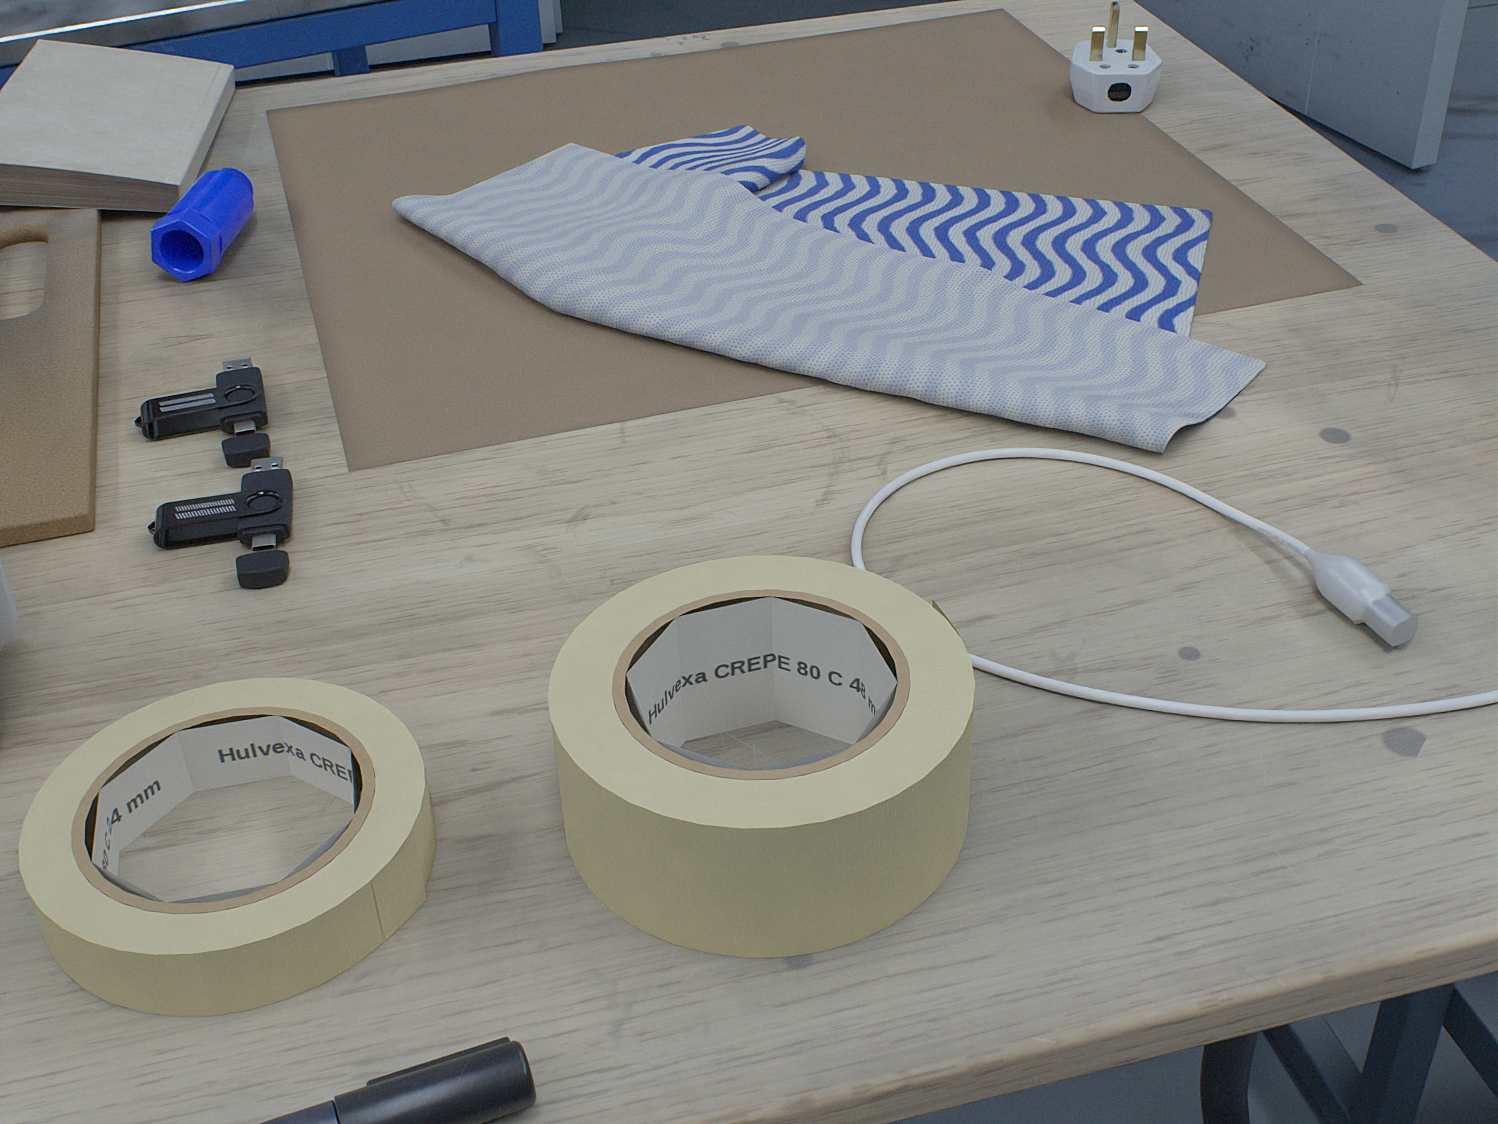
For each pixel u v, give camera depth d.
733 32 1.066
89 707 0.571
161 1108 0.443
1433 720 0.545
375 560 0.633
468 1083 0.427
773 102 0.970
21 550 0.645
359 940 0.477
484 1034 0.459
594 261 0.783
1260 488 0.652
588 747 0.476
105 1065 0.455
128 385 0.741
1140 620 0.590
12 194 0.859
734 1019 0.460
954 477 0.664
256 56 1.094
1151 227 0.828
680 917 0.474
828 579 0.534
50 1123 0.441
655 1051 0.453
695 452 0.684
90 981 0.470
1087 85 0.939
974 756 0.539
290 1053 0.456
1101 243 0.816
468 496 0.664
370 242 0.845
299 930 0.461
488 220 0.828
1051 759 0.537
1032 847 0.507
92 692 0.578
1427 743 0.537
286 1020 0.465
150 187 0.863
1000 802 0.522
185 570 0.631
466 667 0.582
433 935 0.487
